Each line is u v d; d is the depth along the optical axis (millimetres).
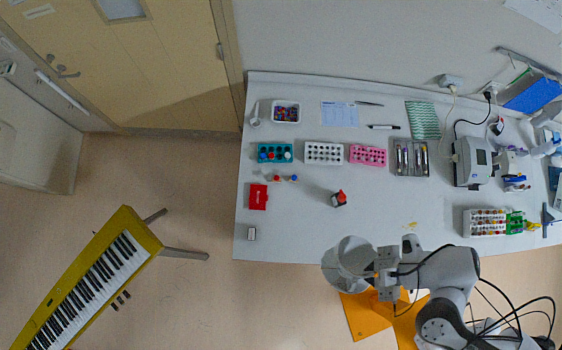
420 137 1140
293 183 1105
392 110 1180
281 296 1793
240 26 889
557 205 1035
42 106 1492
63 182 1798
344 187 1103
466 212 1050
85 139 2031
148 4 755
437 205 1086
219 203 1932
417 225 1068
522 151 1099
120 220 1158
